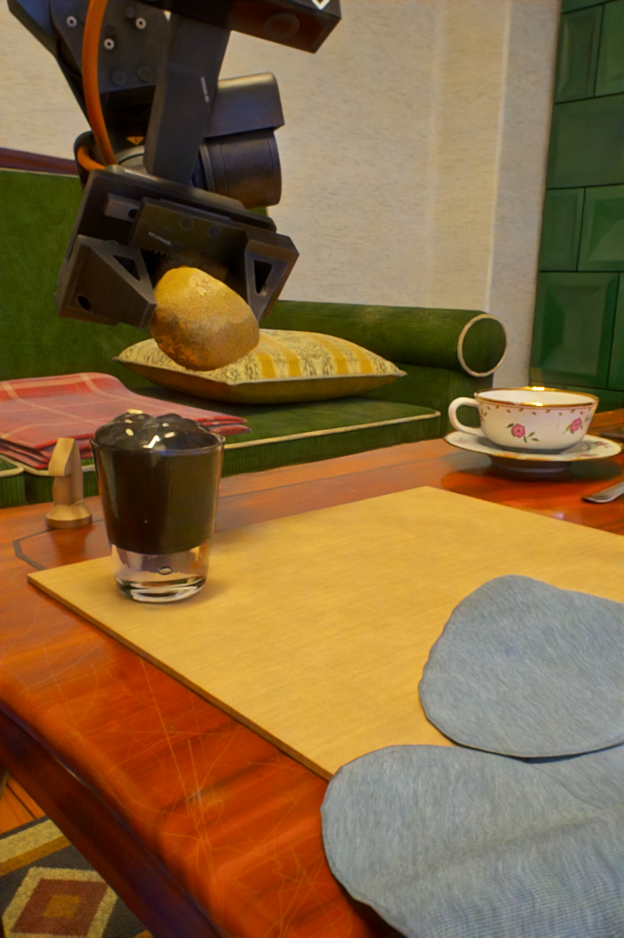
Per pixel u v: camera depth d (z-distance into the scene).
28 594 0.400
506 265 2.563
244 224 0.457
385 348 1.663
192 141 0.462
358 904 0.208
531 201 2.582
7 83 1.769
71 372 1.705
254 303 0.445
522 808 0.234
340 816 0.235
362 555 0.453
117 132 0.503
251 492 0.593
